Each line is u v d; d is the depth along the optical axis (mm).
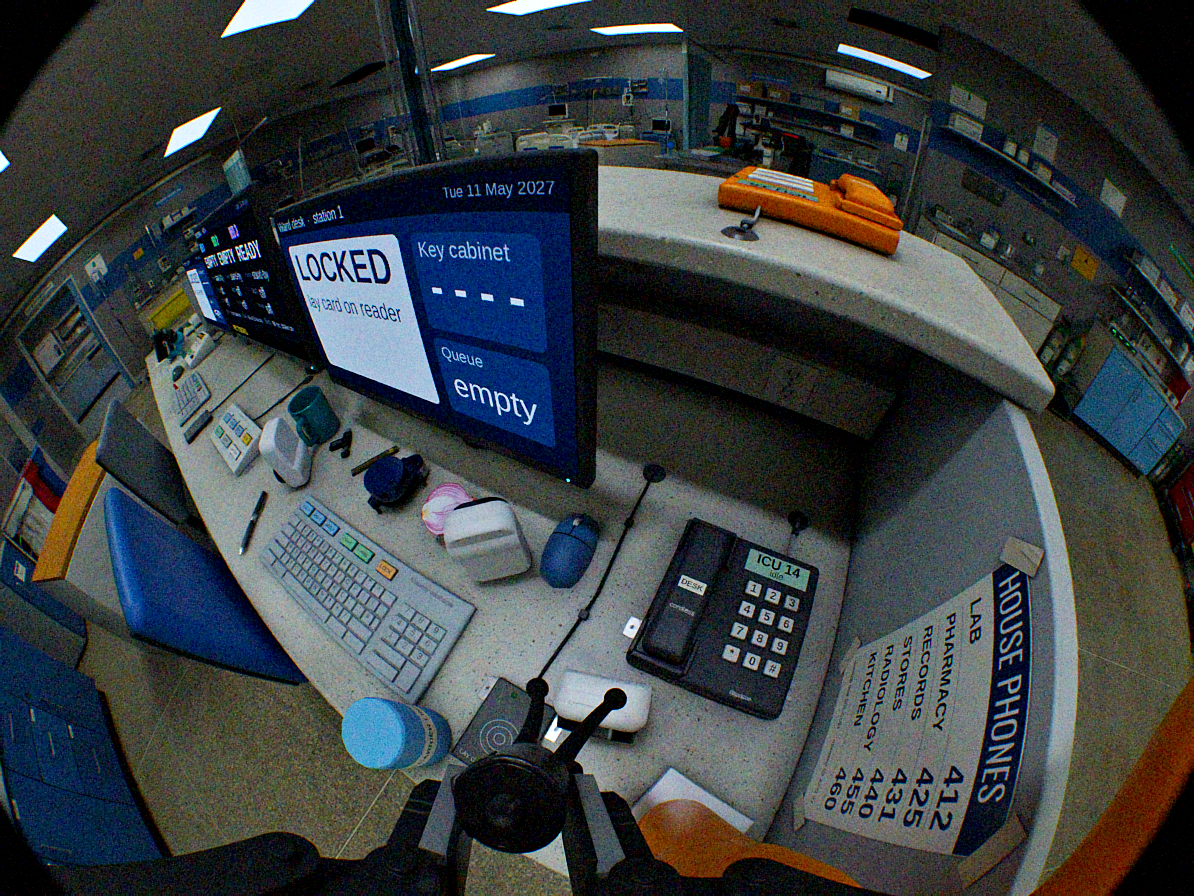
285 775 764
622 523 521
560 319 278
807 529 492
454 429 464
